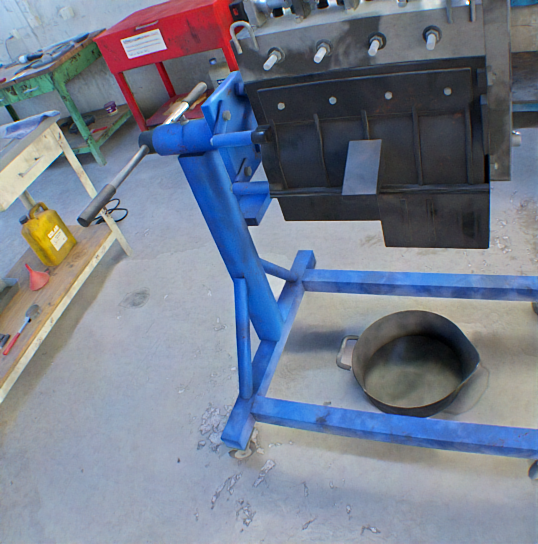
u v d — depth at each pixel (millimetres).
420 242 968
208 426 1606
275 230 2280
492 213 1933
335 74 791
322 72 798
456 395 1386
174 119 1033
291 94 842
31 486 1609
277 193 972
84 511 1481
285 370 1686
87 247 2302
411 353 1574
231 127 1001
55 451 1701
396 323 1601
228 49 2591
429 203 887
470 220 884
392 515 1216
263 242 2241
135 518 1419
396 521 1201
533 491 1135
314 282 1716
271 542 1257
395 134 822
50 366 2058
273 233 2268
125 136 3787
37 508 1532
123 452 1620
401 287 1588
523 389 1354
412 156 820
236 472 1451
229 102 989
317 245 2115
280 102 861
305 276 1740
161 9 2776
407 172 848
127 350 1990
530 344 1453
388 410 1397
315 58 732
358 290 1670
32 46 3687
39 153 1927
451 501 1192
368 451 1377
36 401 1924
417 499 1227
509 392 1363
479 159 777
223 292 2075
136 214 2791
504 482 1179
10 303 2165
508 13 626
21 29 3584
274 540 1259
